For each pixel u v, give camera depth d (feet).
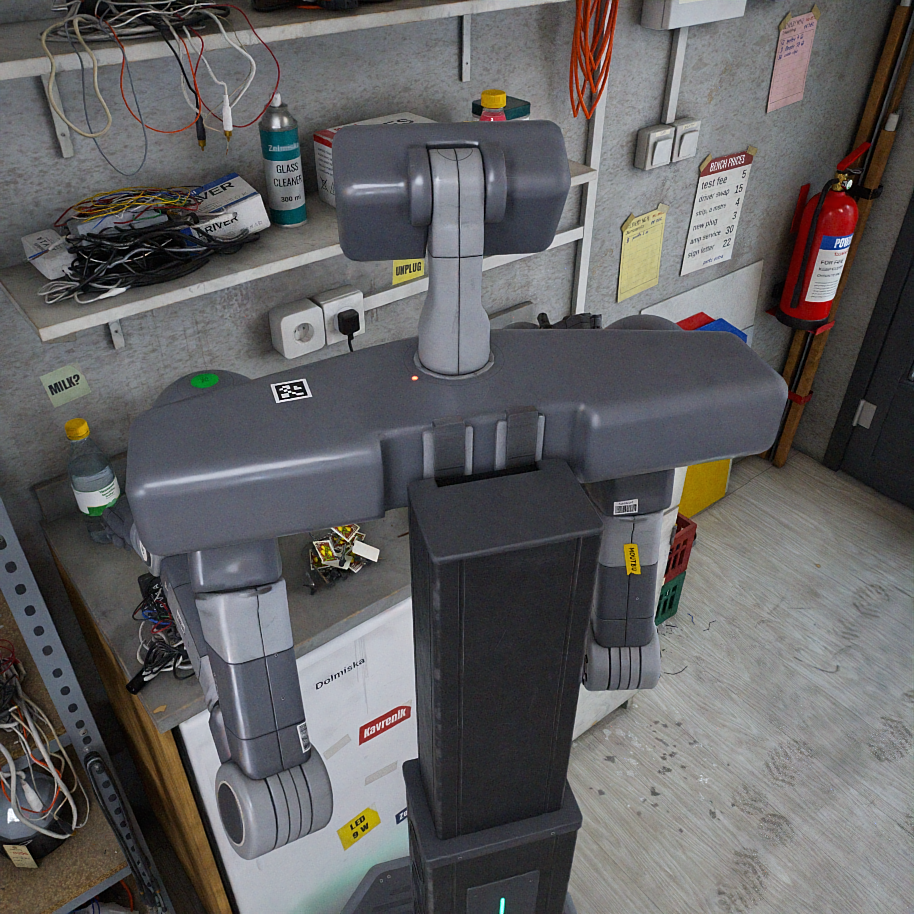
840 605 8.150
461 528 2.042
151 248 3.656
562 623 2.227
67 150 3.790
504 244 2.275
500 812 2.718
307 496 2.084
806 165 7.734
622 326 2.715
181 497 1.986
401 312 5.533
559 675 2.361
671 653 7.665
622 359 2.397
